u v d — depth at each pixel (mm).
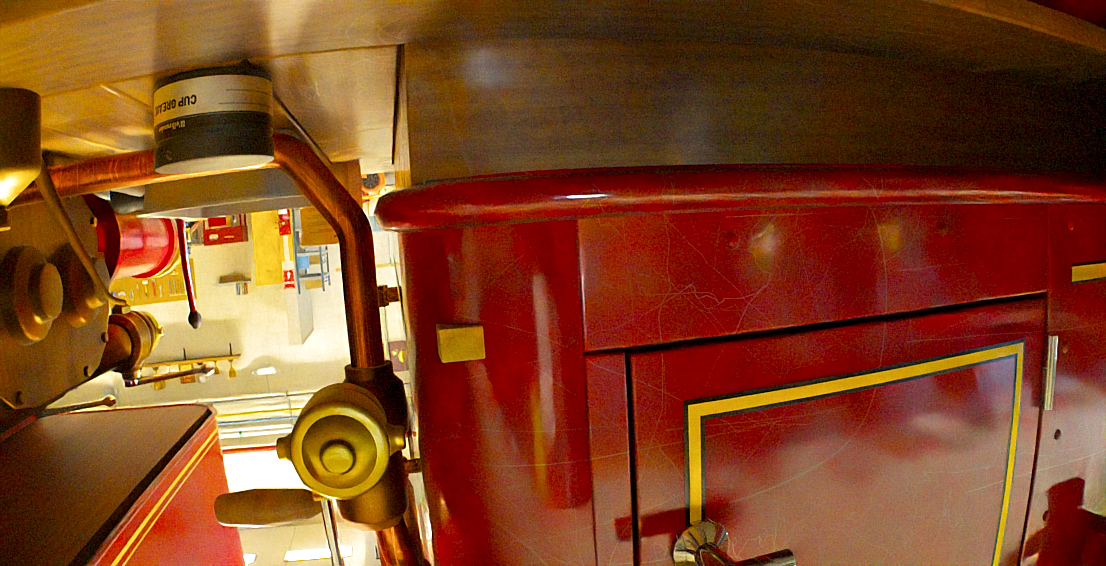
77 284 796
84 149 592
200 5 287
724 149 497
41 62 299
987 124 563
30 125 344
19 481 883
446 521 347
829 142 519
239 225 11296
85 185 514
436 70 441
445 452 337
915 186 337
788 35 456
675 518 333
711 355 328
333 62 452
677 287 320
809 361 343
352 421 300
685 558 329
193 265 11603
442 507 348
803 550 356
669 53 479
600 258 310
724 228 323
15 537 677
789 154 511
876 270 348
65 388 774
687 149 490
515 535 324
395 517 393
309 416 296
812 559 359
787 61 503
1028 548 416
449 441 334
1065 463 416
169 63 373
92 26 272
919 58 510
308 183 568
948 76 546
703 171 312
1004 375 385
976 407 380
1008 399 388
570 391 314
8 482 873
